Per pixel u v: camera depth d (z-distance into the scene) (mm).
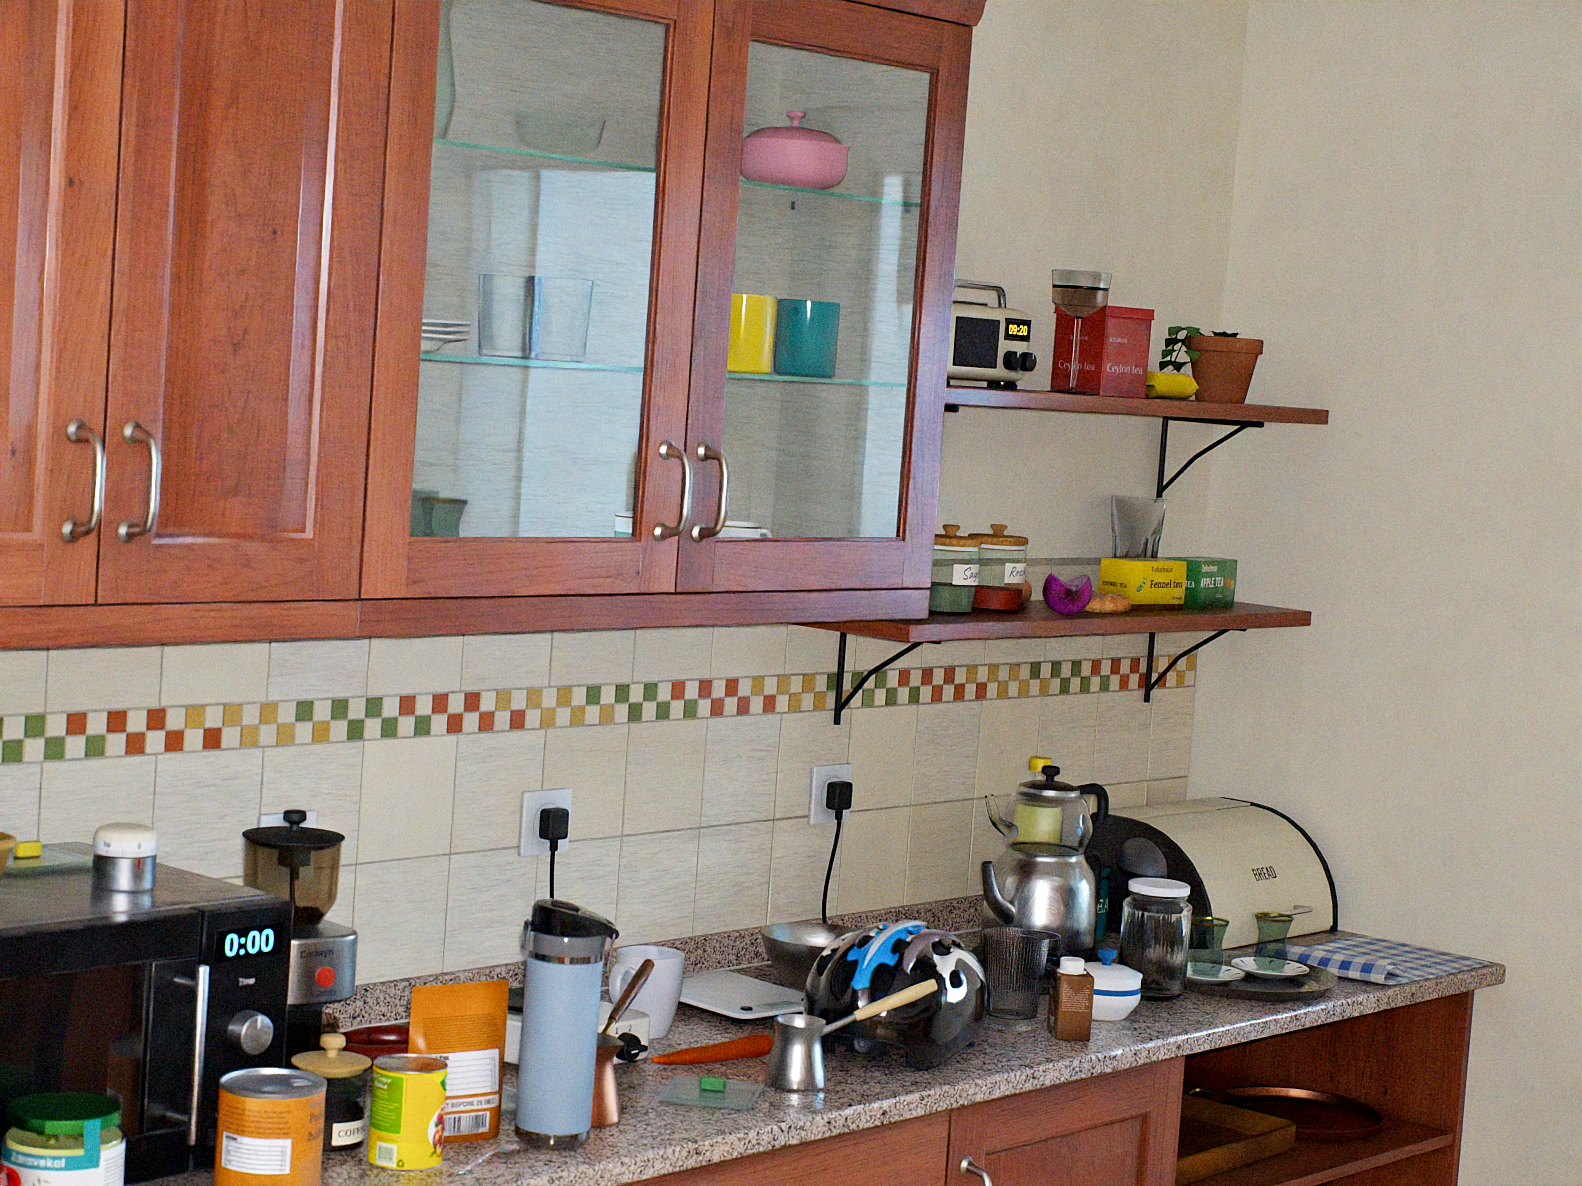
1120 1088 3862
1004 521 4505
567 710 3842
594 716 3881
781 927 4108
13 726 3220
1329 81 4748
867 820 4323
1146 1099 3910
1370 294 4704
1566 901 4496
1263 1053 4826
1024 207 4460
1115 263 4647
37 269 2815
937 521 4385
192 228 2939
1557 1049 4509
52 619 2862
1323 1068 4752
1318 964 4375
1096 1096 3823
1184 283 4793
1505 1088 4567
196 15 2919
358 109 3073
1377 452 4699
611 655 3892
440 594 3228
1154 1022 3968
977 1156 3644
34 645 2850
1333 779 4759
